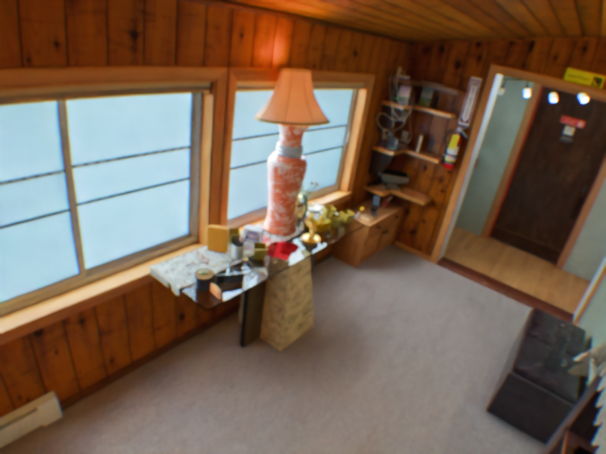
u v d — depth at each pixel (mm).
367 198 4328
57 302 1872
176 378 2432
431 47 3684
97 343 2132
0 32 1241
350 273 3874
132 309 2253
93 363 2158
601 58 2839
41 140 1602
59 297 1907
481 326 3365
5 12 1227
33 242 1738
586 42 2874
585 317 3261
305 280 2703
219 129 2248
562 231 4572
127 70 1675
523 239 4896
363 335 3069
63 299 1899
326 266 3931
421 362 2873
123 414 2131
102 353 2187
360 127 3582
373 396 2527
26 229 1689
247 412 2287
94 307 2030
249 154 2762
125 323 2249
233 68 2151
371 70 3356
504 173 4737
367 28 2917
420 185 4166
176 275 2161
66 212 1820
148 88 1835
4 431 1744
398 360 2864
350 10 2241
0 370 1705
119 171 2009
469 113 3638
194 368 2530
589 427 1134
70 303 1883
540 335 2623
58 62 1446
